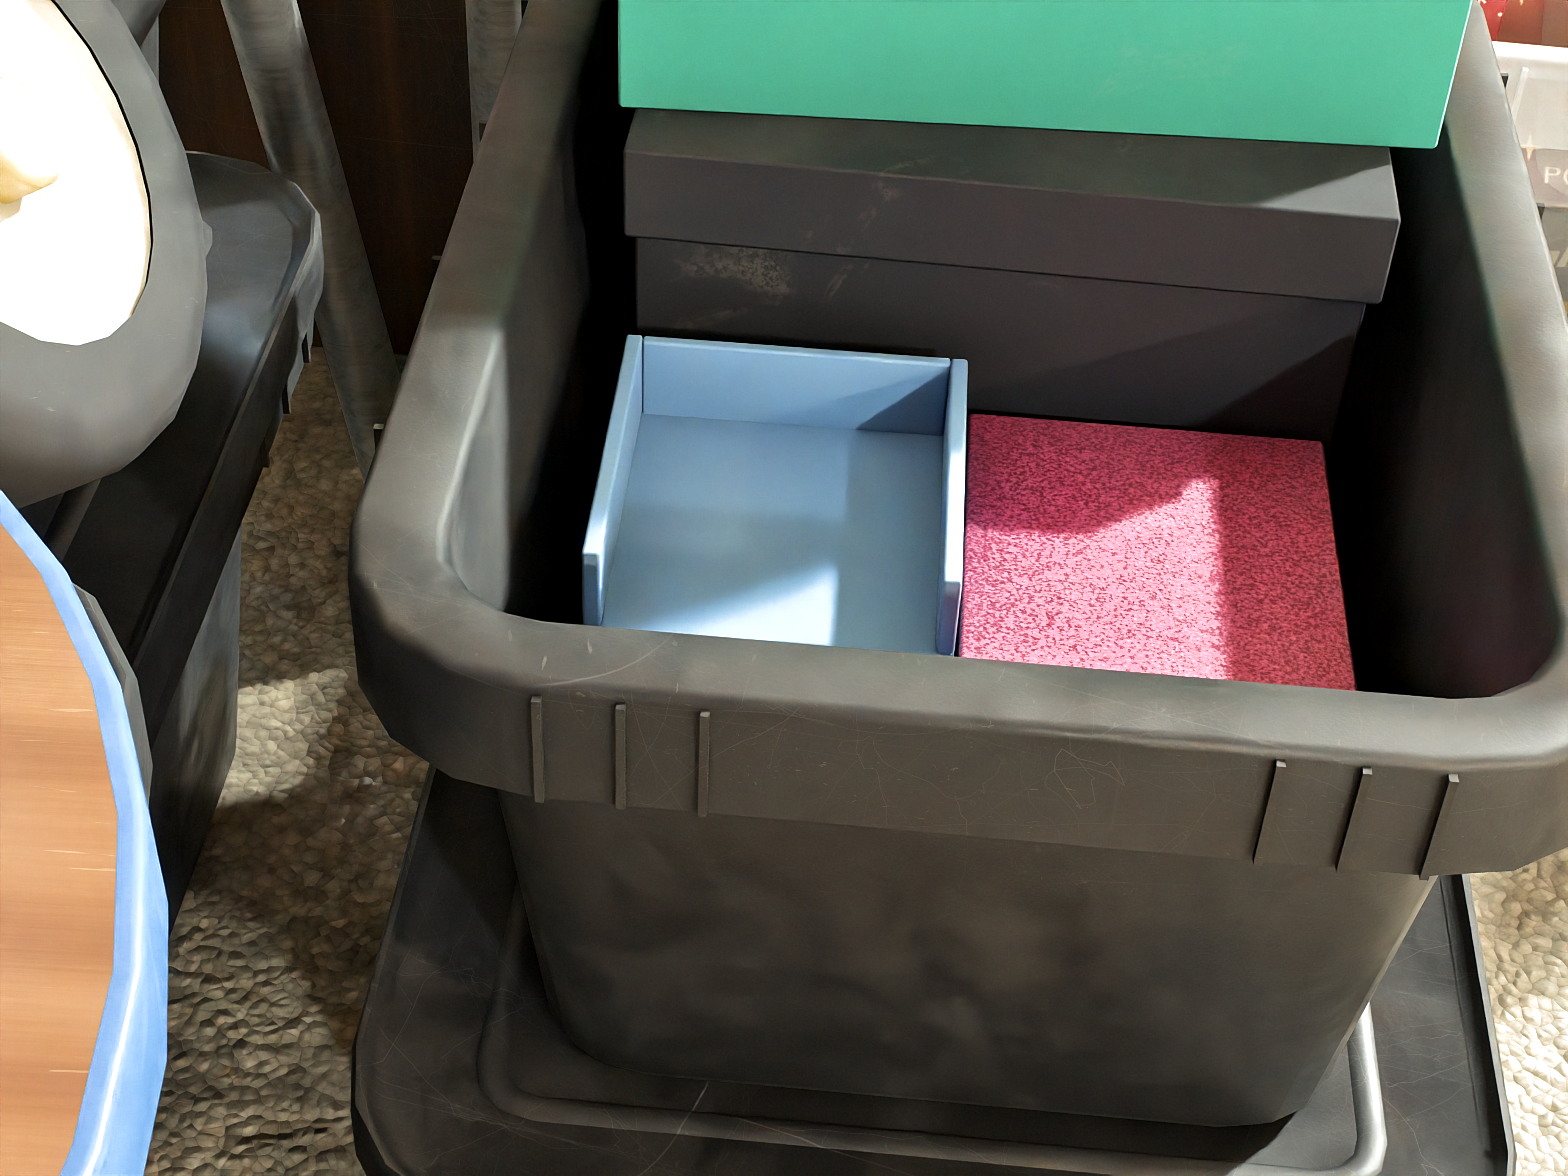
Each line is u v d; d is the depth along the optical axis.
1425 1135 0.704
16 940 0.327
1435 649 0.670
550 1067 0.709
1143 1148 0.696
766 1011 0.672
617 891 0.637
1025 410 0.746
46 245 0.540
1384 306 0.783
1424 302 0.737
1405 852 0.559
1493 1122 0.704
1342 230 0.691
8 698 0.361
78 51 0.564
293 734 1.090
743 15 0.693
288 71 0.979
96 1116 0.307
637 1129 0.693
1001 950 0.642
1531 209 0.714
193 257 0.578
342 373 1.070
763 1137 0.693
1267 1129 0.703
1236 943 0.631
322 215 1.019
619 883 0.635
